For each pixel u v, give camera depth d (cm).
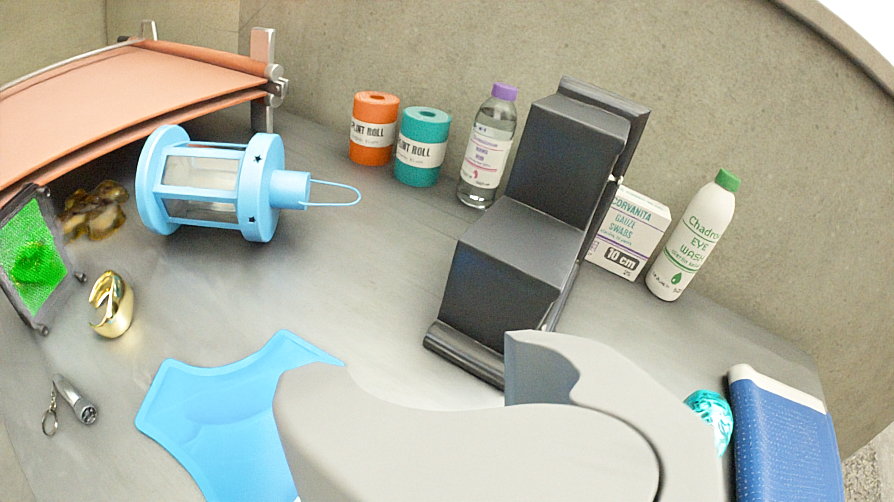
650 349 37.4
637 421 6.0
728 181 35.2
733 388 31.6
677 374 34.7
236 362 26.4
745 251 45.3
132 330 25.3
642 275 49.3
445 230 48.4
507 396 14.8
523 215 32.7
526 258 27.5
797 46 28.4
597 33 43.0
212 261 35.0
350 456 5.8
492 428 6.6
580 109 32.3
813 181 34.7
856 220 31.7
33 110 33.3
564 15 43.8
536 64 49.4
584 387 7.8
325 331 31.9
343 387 8.9
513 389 13.2
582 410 6.8
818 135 31.7
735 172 41.6
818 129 31.4
